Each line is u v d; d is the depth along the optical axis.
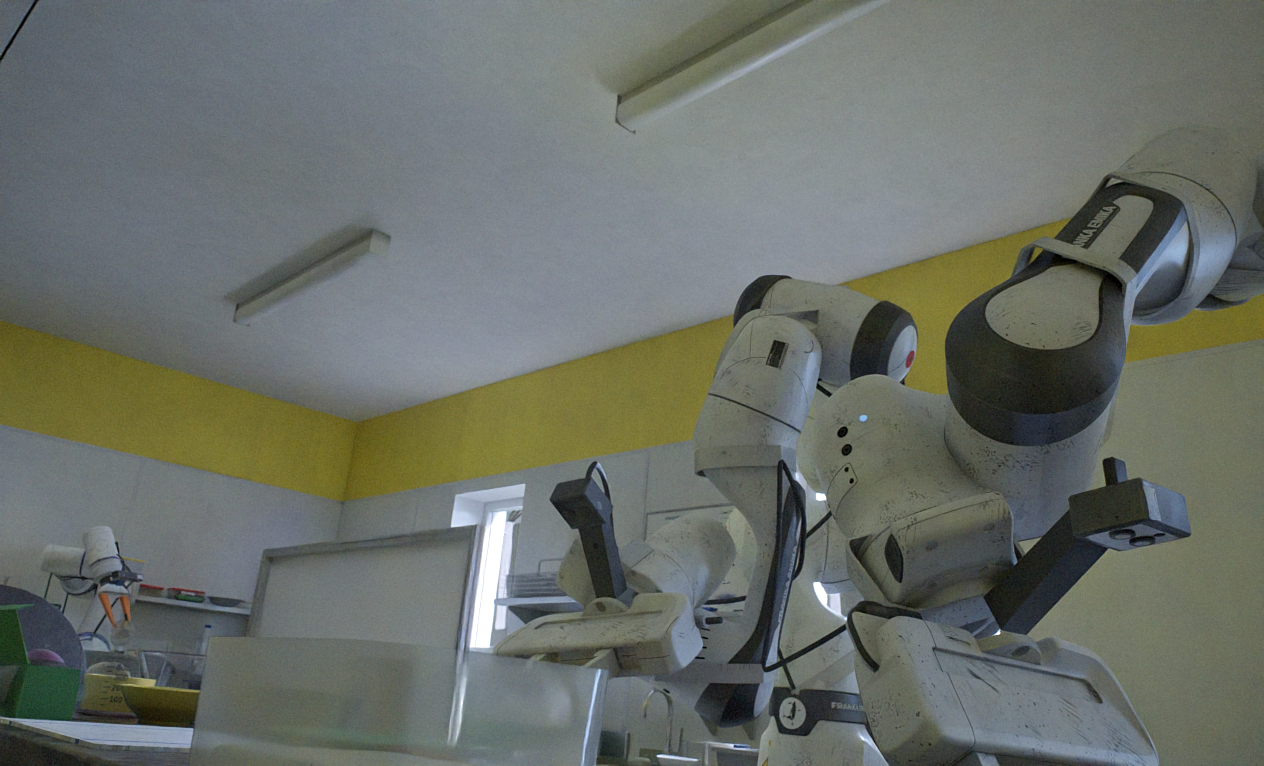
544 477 4.865
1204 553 2.658
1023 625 0.560
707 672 0.999
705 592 1.009
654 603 0.891
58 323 5.137
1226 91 2.548
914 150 2.931
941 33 2.438
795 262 3.704
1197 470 2.727
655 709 3.923
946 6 2.347
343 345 5.065
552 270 3.967
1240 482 2.642
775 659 1.028
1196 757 2.541
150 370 5.650
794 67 2.614
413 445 5.883
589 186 3.305
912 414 0.663
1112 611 2.787
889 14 2.390
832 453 0.663
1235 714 2.505
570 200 3.408
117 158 3.414
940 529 0.539
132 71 2.908
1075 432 0.580
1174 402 2.821
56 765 0.834
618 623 0.883
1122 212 0.670
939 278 3.520
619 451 4.518
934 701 0.487
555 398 4.986
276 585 5.069
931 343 3.469
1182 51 2.420
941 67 2.560
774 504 1.025
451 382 5.495
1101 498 0.516
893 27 2.433
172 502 5.609
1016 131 2.795
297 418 6.211
